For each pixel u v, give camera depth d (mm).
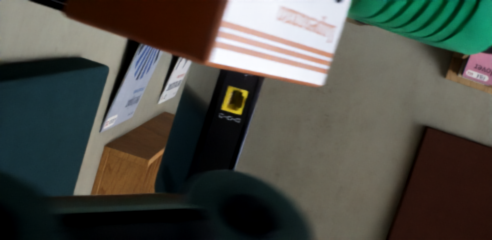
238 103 502
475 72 3251
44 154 1002
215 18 136
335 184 3500
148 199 67
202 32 137
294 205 74
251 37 146
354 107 3459
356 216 3511
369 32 3419
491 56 3218
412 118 3450
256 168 3511
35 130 927
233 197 71
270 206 73
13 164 880
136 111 1959
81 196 65
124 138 1841
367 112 3458
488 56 3220
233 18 138
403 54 3422
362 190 3497
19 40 934
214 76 496
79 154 1208
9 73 841
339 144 3480
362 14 219
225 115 490
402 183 3484
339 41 3431
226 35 138
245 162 3511
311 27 165
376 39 3421
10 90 789
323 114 3469
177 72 2346
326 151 3486
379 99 3449
